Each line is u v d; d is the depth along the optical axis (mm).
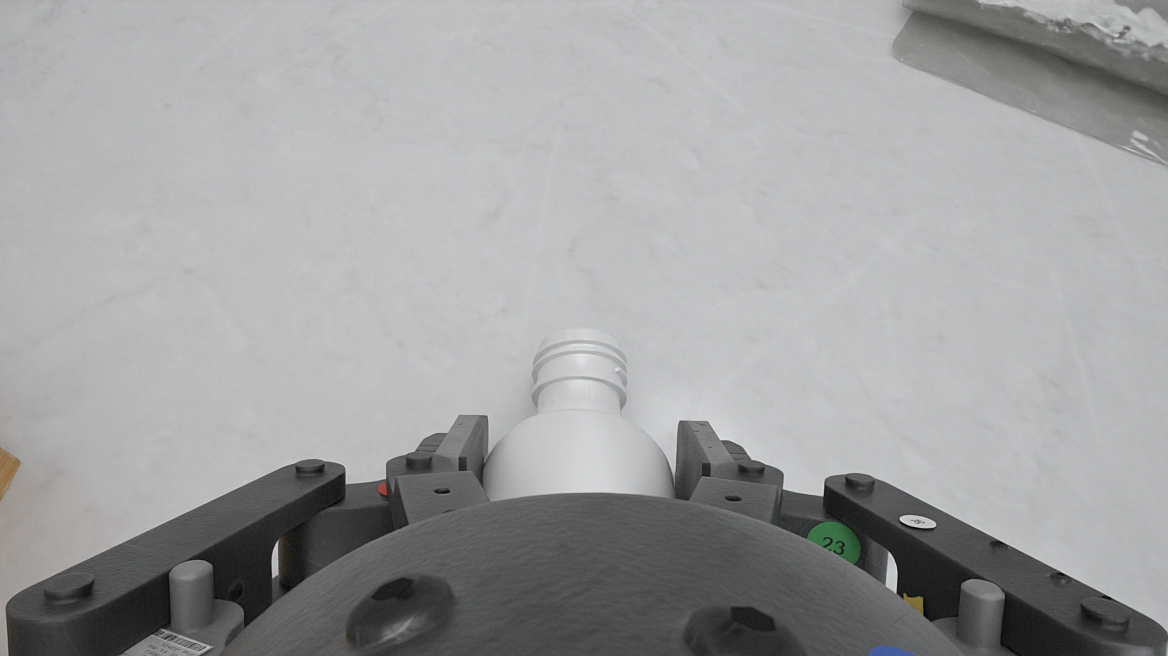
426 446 171
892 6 307
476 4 298
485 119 264
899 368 216
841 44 293
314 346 213
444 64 278
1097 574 187
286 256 229
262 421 200
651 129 264
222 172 246
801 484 196
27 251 226
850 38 295
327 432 199
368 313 219
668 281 229
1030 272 237
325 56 278
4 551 180
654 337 219
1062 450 204
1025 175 259
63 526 184
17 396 201
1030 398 213
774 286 230
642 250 235
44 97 261
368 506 135
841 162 259
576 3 300
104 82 266
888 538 121
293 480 132
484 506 56
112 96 262
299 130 257
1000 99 279
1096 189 257
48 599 89
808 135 266
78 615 87
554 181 249
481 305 222
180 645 94
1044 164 262
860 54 290
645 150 259
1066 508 196
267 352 211
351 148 254
